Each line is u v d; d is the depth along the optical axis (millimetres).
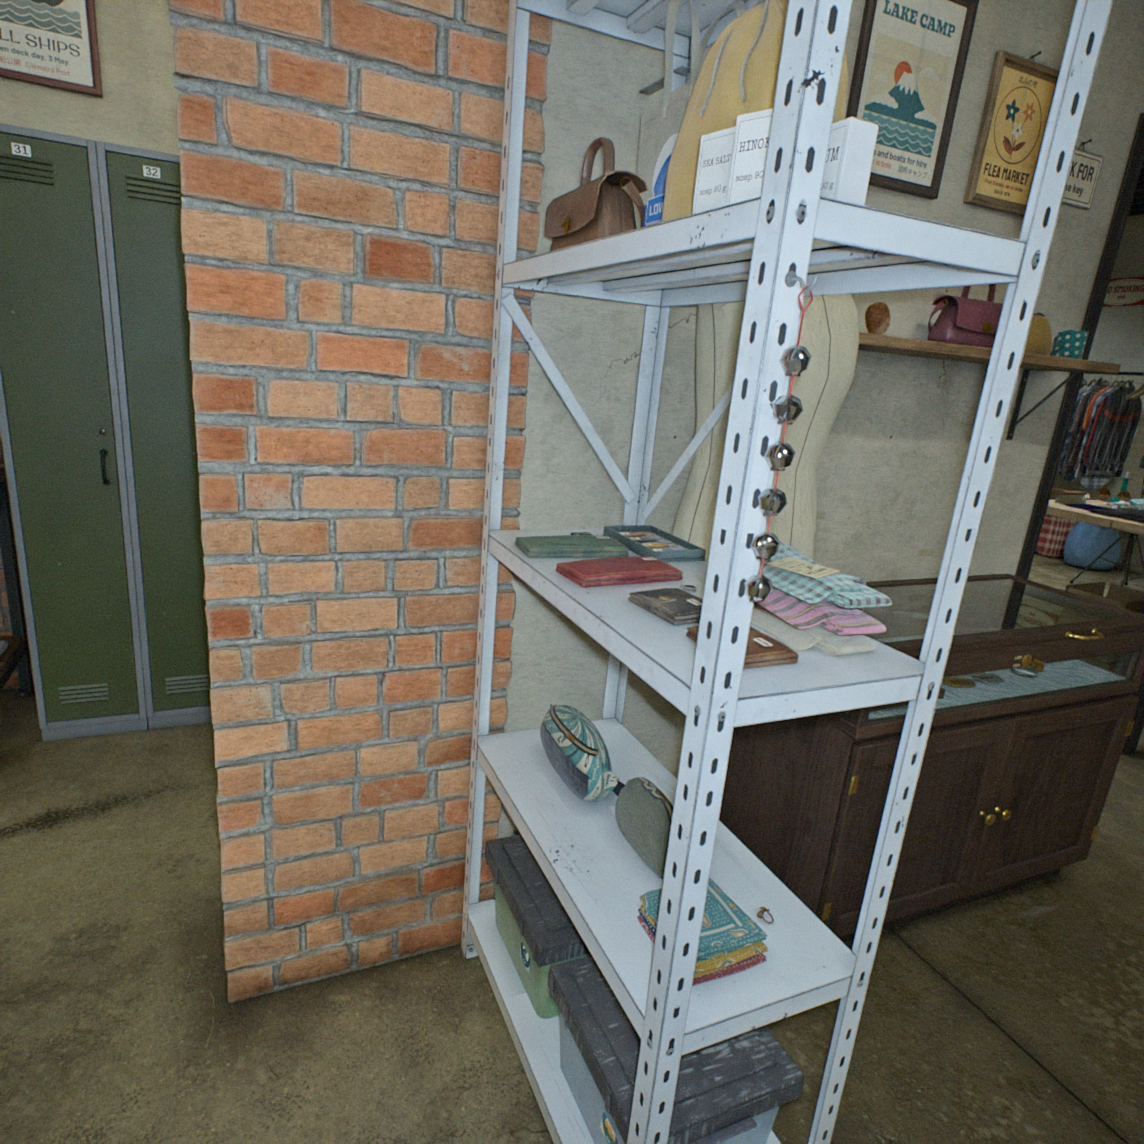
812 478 1474
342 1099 1341
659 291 1424
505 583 1495
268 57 1081
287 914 1499
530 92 1240
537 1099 1275
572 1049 1228
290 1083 1362
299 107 1119
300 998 1538
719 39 902
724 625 729
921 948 1824
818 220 641
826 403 1389
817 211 636
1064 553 6417
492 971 1495
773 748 1786
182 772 2289
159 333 2191
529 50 1224
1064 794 1951
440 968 1641
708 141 767
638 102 1434
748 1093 1074
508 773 1421
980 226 1870
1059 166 732
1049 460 2233
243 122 1090
